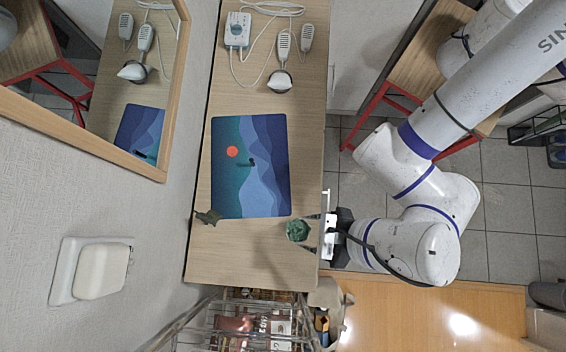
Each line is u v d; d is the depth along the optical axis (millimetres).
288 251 779
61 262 338
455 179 535
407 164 516
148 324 598
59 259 339
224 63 896
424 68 982
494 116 945
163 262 652
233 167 825
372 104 1166
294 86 878
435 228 437
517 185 1770
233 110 864
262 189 812
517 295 1639
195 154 822
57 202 336
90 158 386
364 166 564
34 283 312
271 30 919
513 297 1637
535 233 1710
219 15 968
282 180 816
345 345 1594
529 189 1762
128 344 522
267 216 796
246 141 841
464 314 1621
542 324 1519
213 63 938
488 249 1692
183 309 815
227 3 941
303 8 921
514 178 1777
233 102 869
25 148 290
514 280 1656
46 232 323
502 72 393
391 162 523
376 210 1744
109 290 367
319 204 805
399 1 973
